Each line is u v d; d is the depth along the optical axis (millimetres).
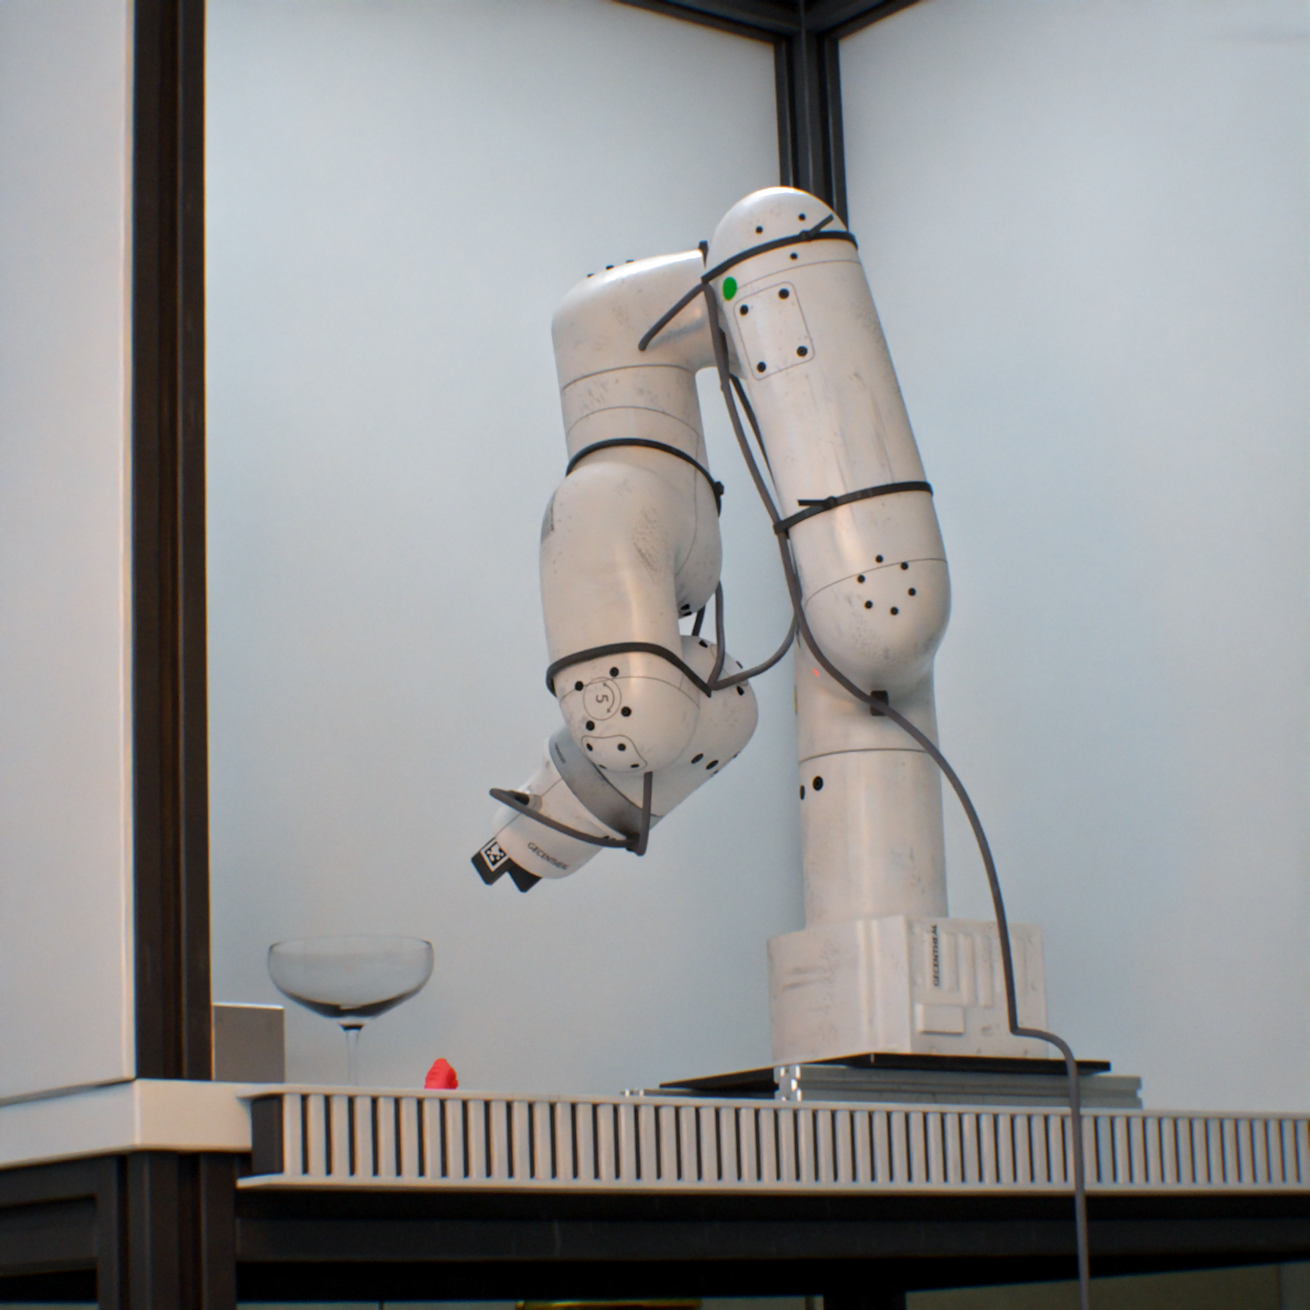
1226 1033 2370
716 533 1918
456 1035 2438
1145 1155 1826
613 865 2557
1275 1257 2238
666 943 2574
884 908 1851
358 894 2408
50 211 1619
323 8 2537
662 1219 1662
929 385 2687
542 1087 2477
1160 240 2501
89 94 1601
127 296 1555
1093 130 2568
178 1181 1497
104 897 1507
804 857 1890
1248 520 2404
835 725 1880
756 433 2014
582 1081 2501
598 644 1841
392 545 2484
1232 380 2430
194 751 1532
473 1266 2353
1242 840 2378
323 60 2528
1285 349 2392
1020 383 2605
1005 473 2608
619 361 1913
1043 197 2605
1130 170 2533
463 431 2545
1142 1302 3065
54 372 1598
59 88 1626
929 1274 2500
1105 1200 1868
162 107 1597
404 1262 2319
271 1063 1528
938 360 2682
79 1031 1514
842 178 2789
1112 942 2467
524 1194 1613
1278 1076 2328
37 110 1642
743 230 1840
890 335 2730
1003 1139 1758
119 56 1581
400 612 2478
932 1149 1726
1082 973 2488
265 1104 1498
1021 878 2549
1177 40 2506
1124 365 2518
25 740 1582
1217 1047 2375
